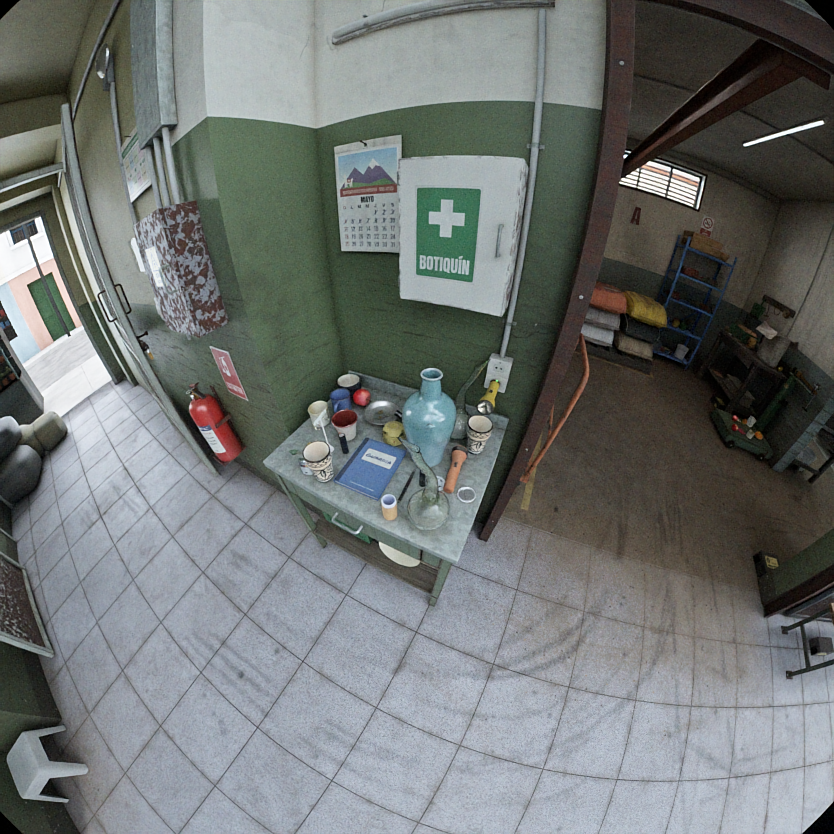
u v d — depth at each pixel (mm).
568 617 1090
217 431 1228
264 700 787
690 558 1196
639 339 2842
